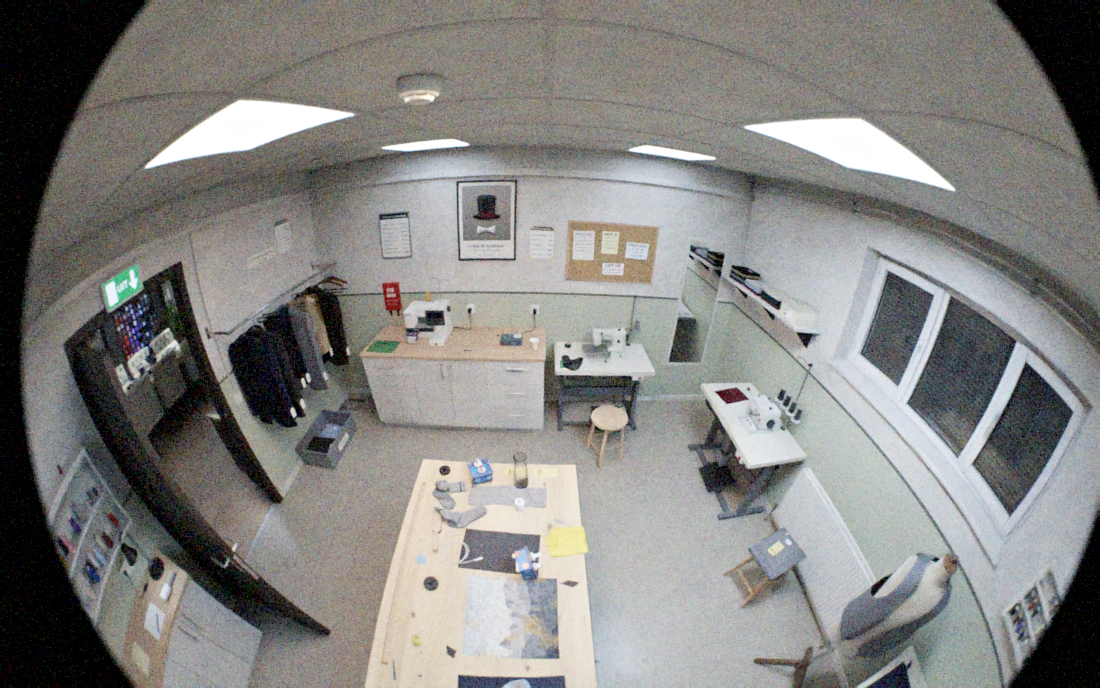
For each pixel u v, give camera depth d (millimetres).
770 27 241
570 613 1130
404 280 3083
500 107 985
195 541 865
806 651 1309
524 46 439
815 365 2133
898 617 637
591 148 2593
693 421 3644
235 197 1536
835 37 195
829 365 1980
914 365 1322
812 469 2055
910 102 234
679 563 2160
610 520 2520
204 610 675
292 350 2095
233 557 817
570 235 2986
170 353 2269
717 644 1555
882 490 1355
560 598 1190
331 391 3256
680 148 1837
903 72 175
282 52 234
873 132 451
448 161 2581
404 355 2808
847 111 412
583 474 2944
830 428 1922
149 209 729
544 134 1774
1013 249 476
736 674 1330
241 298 1813
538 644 998
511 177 2705
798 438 2271
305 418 2730
